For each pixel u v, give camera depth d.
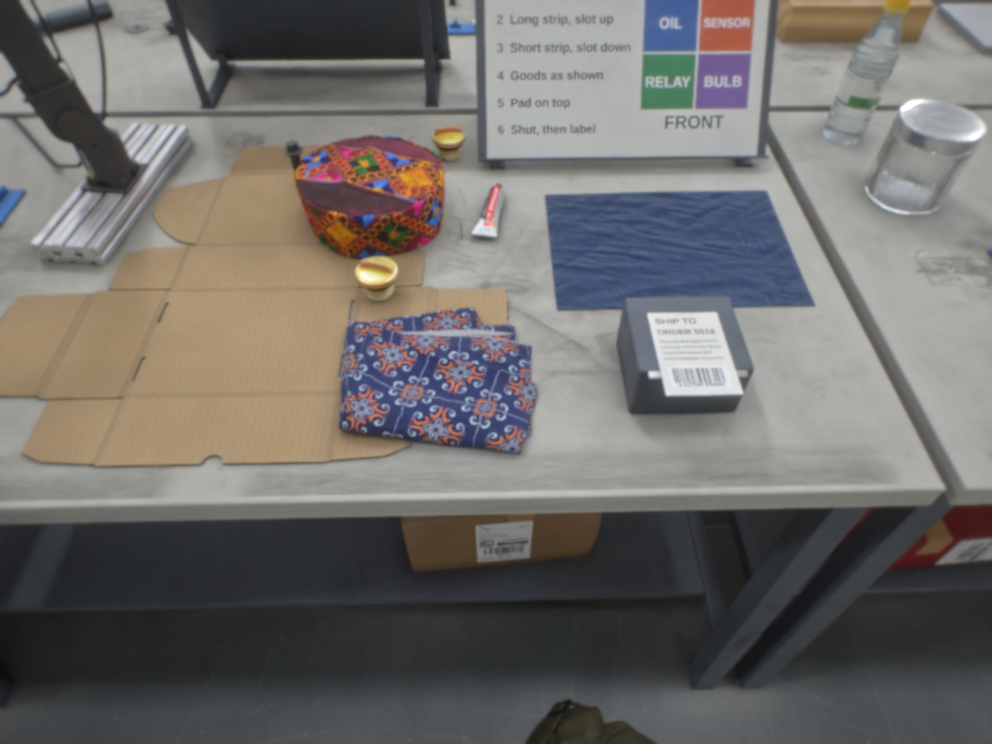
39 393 0.747
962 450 0.706
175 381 0.759
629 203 0.984
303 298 0.848
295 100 1.178
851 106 1.044
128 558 1.323
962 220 0.963
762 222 0.956
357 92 1.197
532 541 1.252
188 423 0.721
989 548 1.275
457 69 1.256
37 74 0.812
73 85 0.838
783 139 1.102
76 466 0.689
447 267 0.892
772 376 0.771
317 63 1.269
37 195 0.993
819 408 0.742
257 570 1.308
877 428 0.724
